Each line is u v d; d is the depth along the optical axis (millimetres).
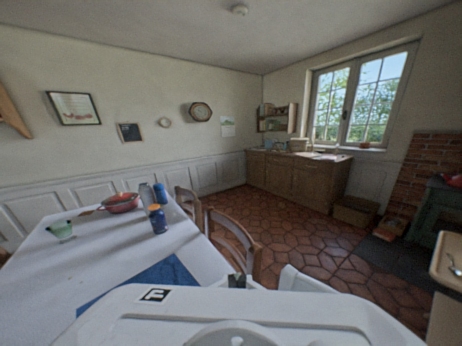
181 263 599
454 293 1007
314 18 1263
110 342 79
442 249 619
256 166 2682
